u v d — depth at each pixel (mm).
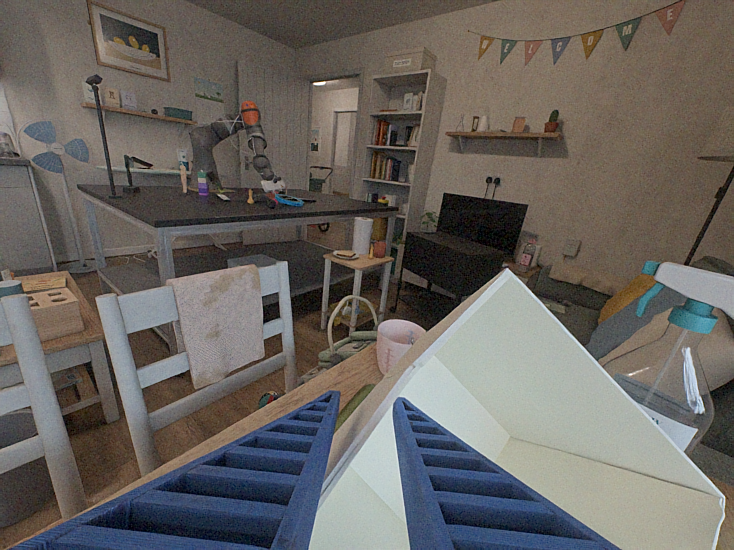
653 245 2043
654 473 120
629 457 123
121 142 2820
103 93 2631
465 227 2654
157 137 3014
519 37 2289
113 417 1245
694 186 1870
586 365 109
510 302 114
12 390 447
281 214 1705
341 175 7780
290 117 3742
